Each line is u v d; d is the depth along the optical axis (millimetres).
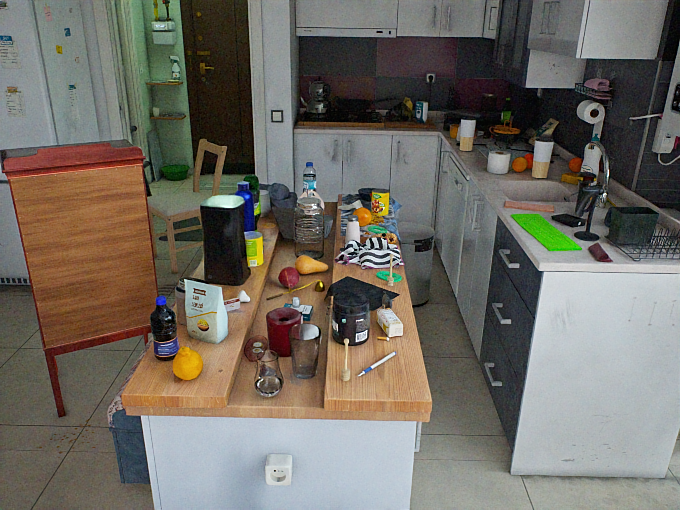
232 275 1814
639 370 2039
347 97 4507
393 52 4373
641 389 2070
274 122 3895
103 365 2876
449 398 2670
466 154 3342
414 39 4335
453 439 2412
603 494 2146
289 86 3802
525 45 3032
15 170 2087
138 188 2333
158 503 1468
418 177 4140
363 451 1393
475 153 3370
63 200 2206
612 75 2725
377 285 1847
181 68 5838
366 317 1490
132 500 2086
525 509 2075
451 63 4398
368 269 1961
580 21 2313
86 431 2424
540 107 3739
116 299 2447
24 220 2161
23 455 2288
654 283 1907
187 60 5791
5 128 3232
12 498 2086
